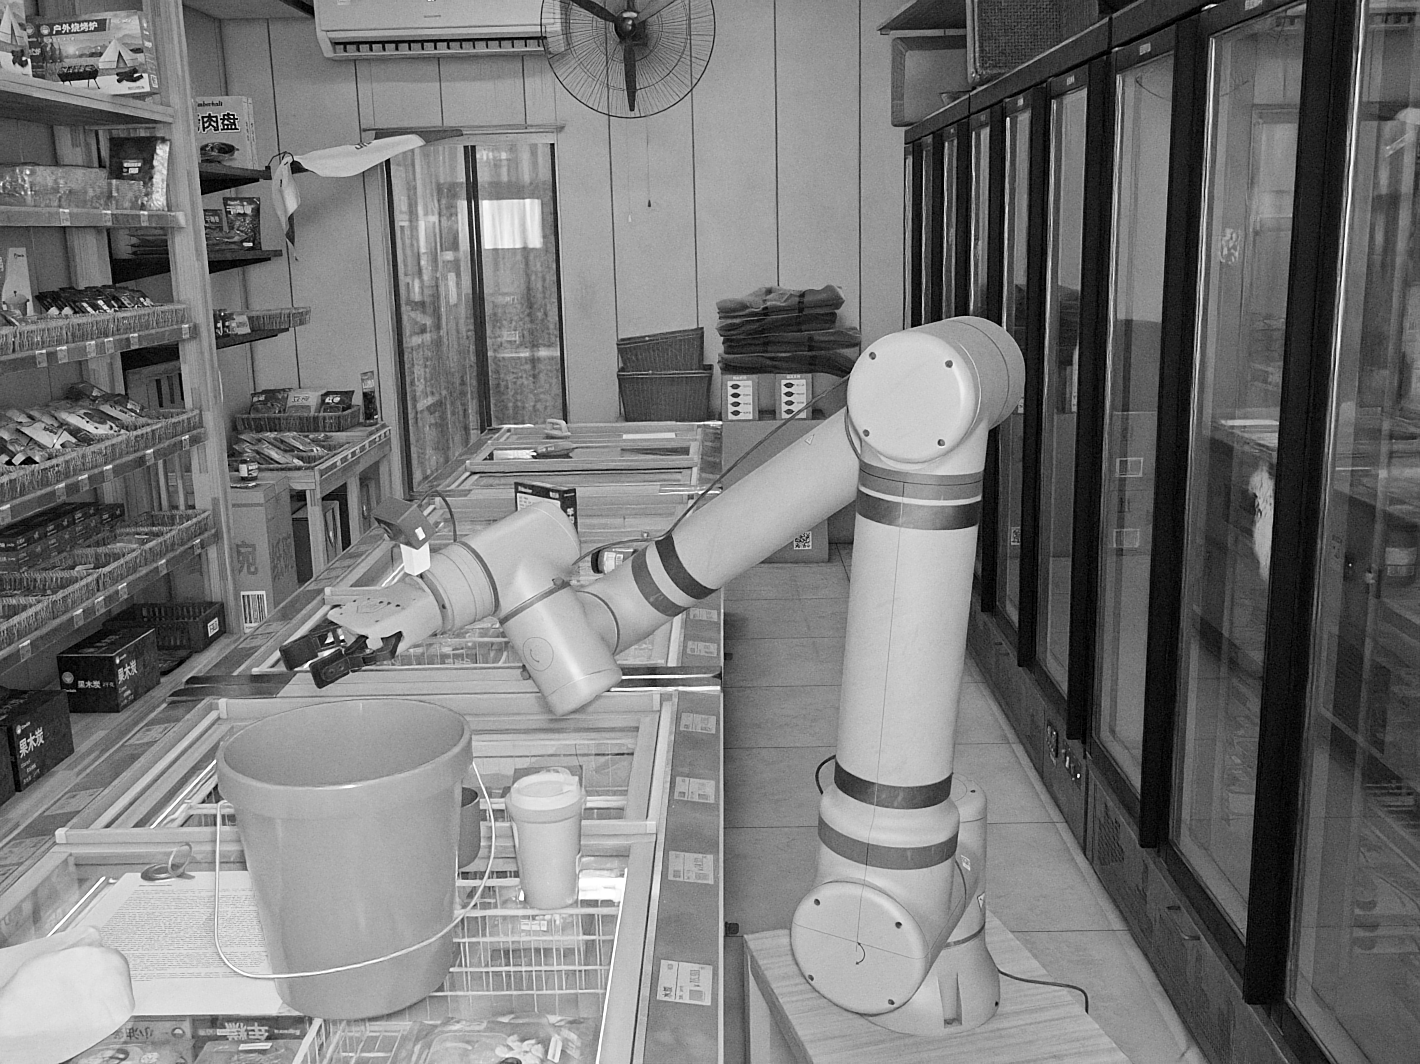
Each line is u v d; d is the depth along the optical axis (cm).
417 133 674.4
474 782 245.9
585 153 682.9
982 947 173.1
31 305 446.8
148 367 580.2
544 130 680.4
